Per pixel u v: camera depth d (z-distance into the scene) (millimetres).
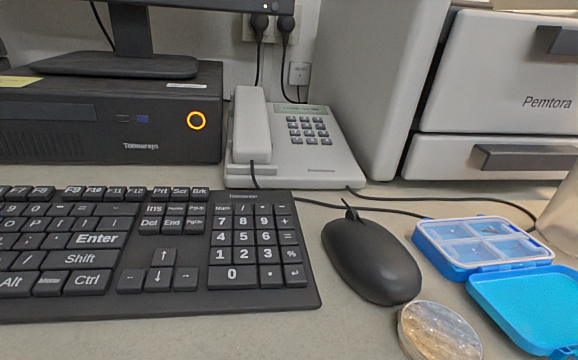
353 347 192
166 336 190
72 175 354
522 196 388
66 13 577
